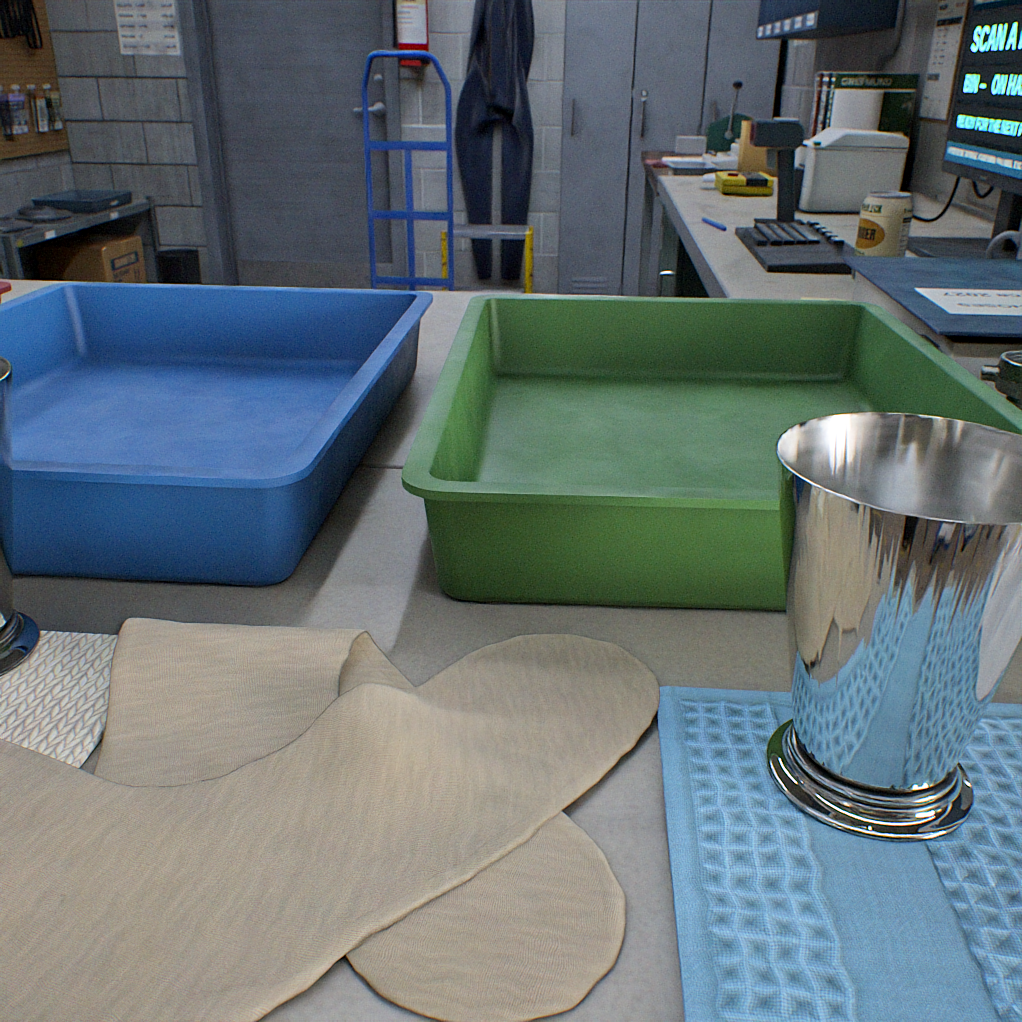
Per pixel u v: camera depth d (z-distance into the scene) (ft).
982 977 0.813
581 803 1.016
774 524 1.294
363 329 2.415
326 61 15.963
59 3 15.449
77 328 2.465
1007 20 4.784
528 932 0.852
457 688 1.189
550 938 0.846
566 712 1.143
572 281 15.134
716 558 1.326
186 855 0.926
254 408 2.143
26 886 0.890
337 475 1.659
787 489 0.888
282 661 1.194
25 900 0.877
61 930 0.850
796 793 1.001
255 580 1.413
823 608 0.890
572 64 13.859
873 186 6.566
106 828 0.953
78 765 1.055
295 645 1.215
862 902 0.884
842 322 2.330
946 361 1.860
